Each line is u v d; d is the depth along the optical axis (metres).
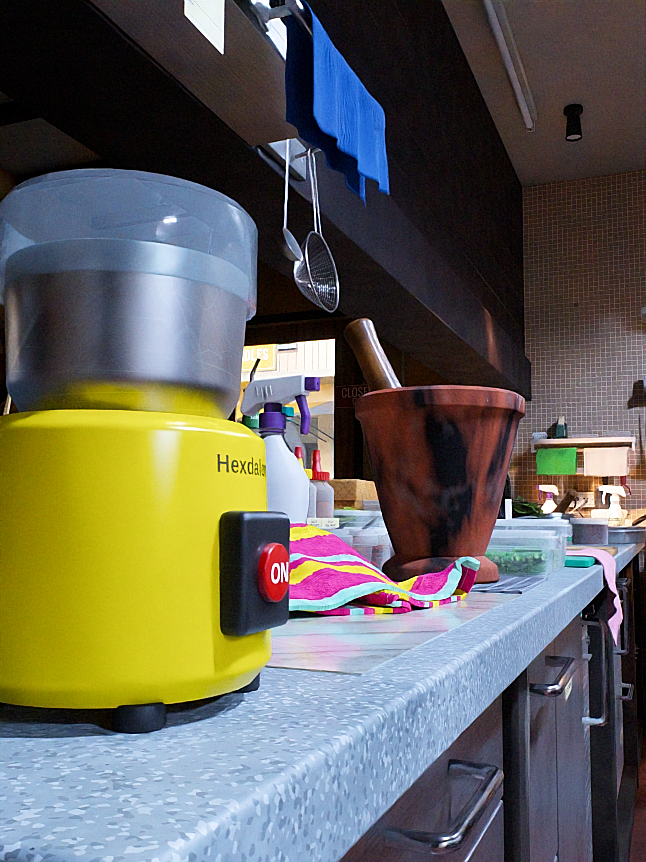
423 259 2.319
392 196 2.167
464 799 0.573
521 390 3.857
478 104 3.270
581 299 4.101
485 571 0.911
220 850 0.197
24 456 0.286
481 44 2.999
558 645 1.219
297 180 1.521
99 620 0.274
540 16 2.830
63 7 0.978
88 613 0.274
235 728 0.284
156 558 0.282
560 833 1.174
